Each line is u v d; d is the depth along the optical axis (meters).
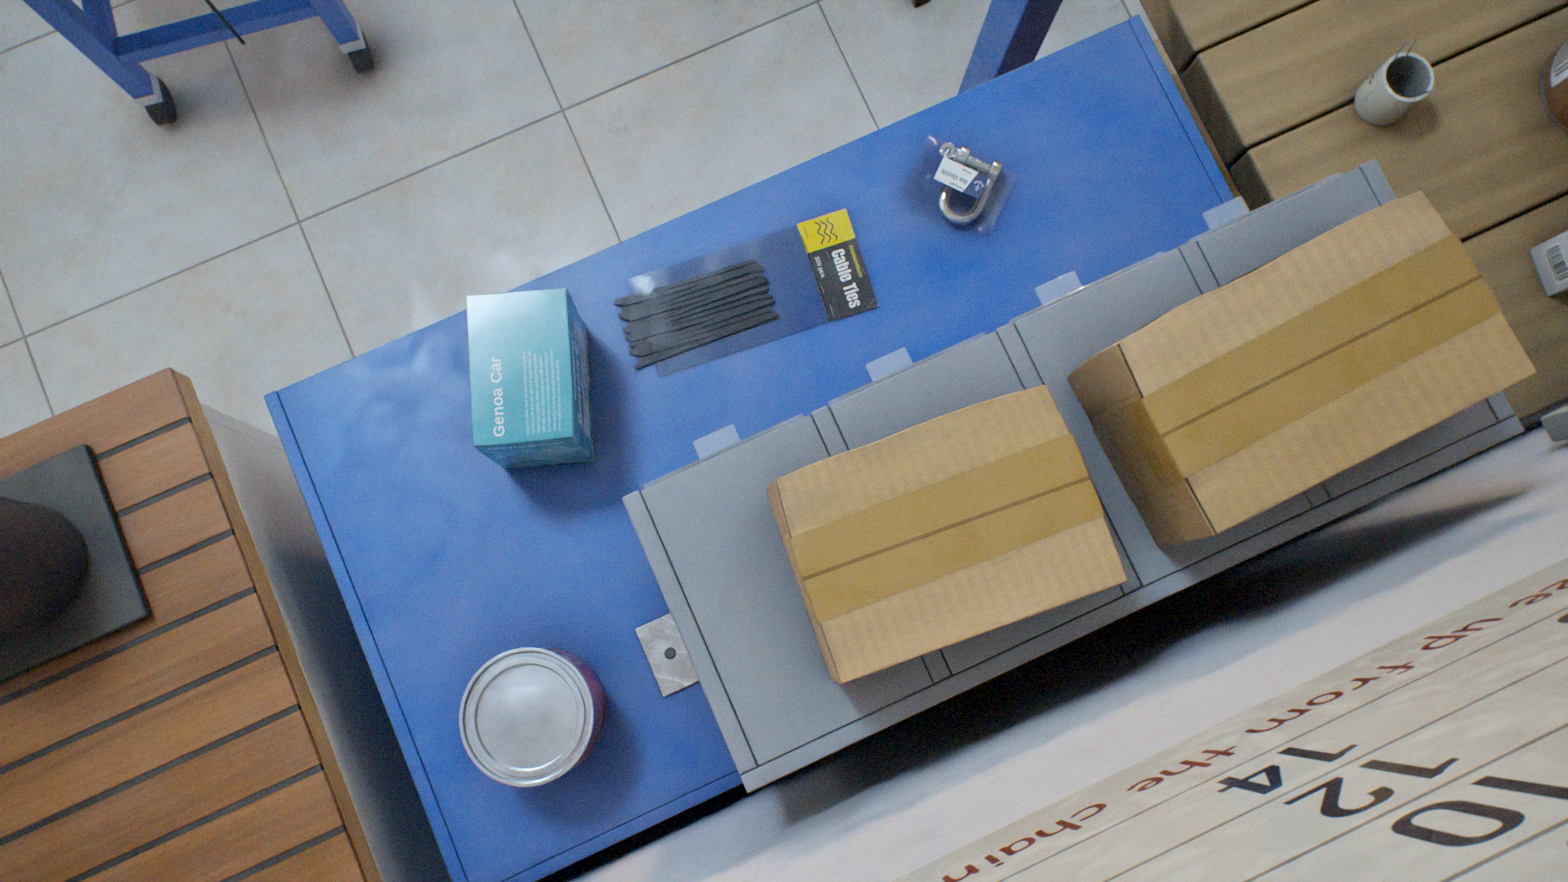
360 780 1.076
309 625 1.116
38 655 1.005
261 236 2.007
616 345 1.097
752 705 0.755
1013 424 0.701
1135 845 0.393
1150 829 0.403
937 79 2.047
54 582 0.971
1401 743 0.374
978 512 0.692
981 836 0.529
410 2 2.068
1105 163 1.122
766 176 2.022
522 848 1.032
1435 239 0.697
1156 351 0.688
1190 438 0.679
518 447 0.977
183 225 2.010
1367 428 0.680
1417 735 0.375
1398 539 0.830
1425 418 0.681
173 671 1.015
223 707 1.011
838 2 2.068
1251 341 0.687
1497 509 0.769
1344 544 0.927
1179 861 0.359
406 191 2.019
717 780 1.040
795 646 0.760
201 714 1.010
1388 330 0.688
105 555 1.017
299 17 1.865
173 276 1.997
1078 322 0.791
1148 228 1.113
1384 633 0.566
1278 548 1.098
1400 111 1.107
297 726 1.008
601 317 1.101
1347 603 0.682
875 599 0.685
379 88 2.045
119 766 1.004
